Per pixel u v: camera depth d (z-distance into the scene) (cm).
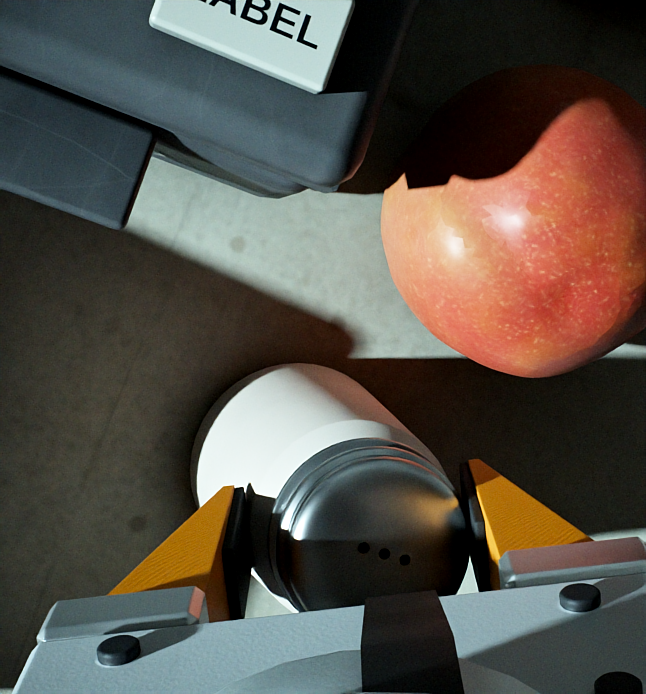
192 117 24.3
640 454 37.3
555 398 36.4
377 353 34.8
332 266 34.3
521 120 28.9
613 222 28.3
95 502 32.9
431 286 29.5
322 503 23.5
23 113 26.5
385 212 30.9
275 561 24.8
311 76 24.1
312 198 34.1
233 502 25.4
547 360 29.9
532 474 36.3
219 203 33.4
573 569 19.4
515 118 29.0
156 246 33.0
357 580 23.7
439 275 29.1
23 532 32.4
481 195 28.7
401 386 35.1
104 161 27.0
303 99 24.6
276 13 23.9
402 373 35.1
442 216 28.9
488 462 35.9
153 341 33.1
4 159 26.4
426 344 35.2
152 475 33.3
